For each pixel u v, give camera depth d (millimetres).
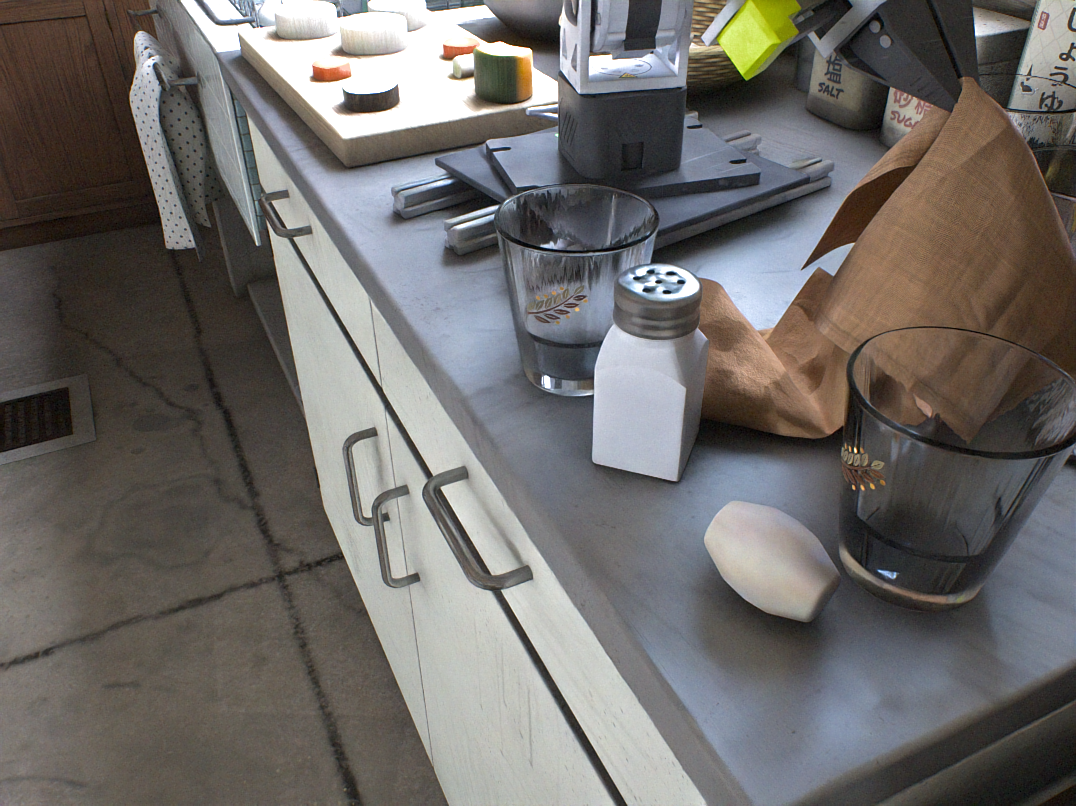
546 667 551
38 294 2259
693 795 394
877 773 323
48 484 1676
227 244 2144
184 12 1292
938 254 418
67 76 2298
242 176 1176
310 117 843
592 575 396
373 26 950
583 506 432
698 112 885
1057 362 504
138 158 2462
